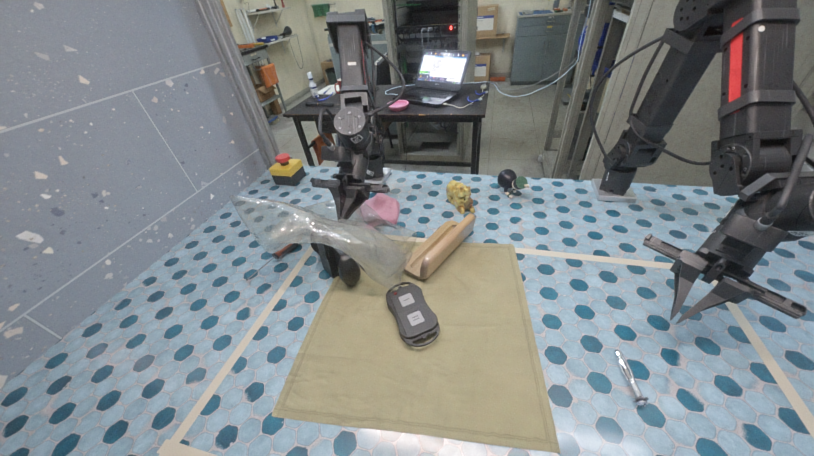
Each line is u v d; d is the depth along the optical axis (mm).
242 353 486
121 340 523
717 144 434
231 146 843
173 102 682
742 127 399
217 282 612
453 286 556
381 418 397
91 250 565
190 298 585
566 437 366
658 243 447
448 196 762
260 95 3617
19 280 480
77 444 402
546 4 4098
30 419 432
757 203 382
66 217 527
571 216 685
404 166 2747
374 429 388
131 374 473
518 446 362
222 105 803
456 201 722
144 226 648
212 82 769
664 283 526
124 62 586
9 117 455
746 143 393
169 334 525
